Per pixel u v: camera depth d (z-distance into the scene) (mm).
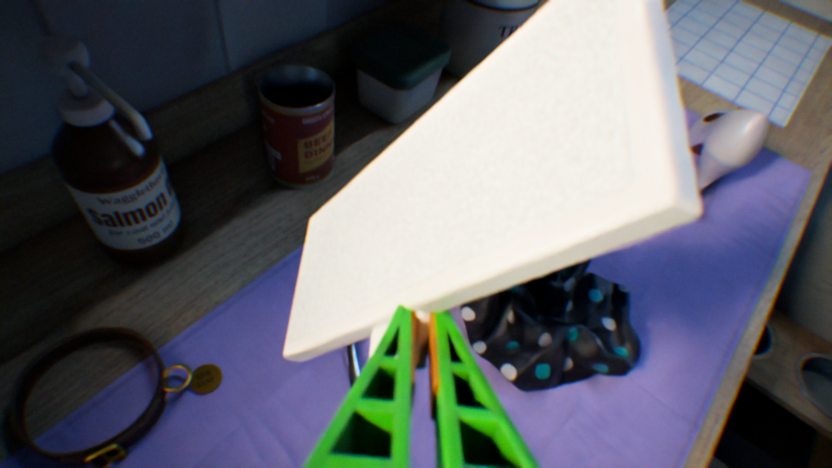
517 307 462
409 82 596
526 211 109
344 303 177
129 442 371
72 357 418
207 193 544
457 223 131
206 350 435
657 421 448
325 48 648
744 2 1041
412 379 111
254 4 542
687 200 83
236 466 382
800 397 1233
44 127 445
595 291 493
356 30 675
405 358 118
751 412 1457
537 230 105
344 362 445
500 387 449
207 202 537
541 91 118
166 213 452
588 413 445
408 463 87
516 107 124
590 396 455
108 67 458
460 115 148
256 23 558
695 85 814
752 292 556
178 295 465
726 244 597
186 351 432
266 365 434
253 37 566
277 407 413
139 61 478
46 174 457
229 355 435
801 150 739
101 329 413
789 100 821
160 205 440
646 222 87
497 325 474
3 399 391
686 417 454
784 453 1393
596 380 465
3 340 419
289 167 540
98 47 441
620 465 420
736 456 1370
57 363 413
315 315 198
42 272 462
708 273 565
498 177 122
